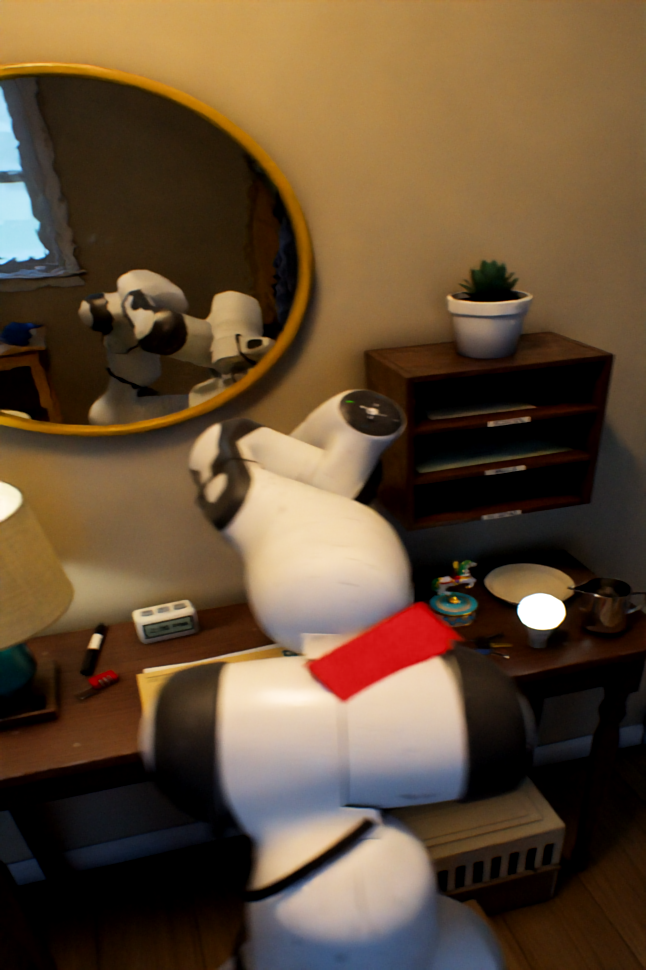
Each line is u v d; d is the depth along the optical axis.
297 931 0.397
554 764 1.864
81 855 1.616
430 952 0.440
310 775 0.418
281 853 0.422
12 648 1.043
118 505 1.191
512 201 1.079
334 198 1.017
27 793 1.062
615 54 1.005
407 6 0.916
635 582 1.589
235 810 0.424
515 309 1.025
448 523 1.166
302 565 0.470
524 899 1.507
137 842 1.639
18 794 1.058
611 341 1.249
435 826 1.396
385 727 0.423
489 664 0.464
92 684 1.134
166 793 0.434
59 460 1.125
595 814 1.475
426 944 0.426
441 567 1.431
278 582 0.471
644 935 1.461
